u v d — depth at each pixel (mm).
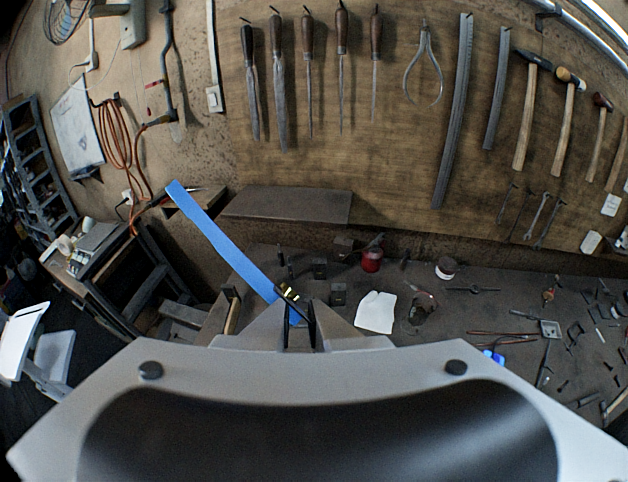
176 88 520
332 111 506
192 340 817
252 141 589
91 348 1152
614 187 361
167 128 617
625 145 254
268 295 161
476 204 585
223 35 390
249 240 901
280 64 420
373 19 318
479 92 392
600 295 545
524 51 259
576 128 334
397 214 666
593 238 483
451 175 550
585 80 231
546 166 444
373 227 754
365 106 484
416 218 661
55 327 1171
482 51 323
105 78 467
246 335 78
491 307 609
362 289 696
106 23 300
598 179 383
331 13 342
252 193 645
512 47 285
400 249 794
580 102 282
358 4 319
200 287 1254
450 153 491
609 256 524
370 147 550
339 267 769
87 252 658
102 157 710
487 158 492
